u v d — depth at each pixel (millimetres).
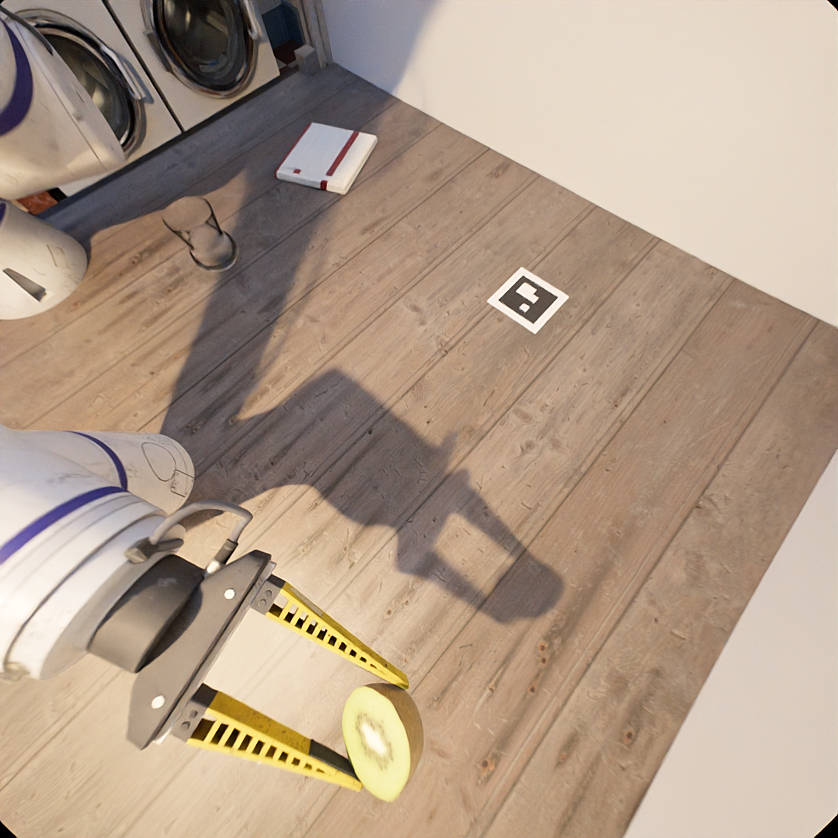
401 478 501
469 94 698
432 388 550
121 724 410
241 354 583
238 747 216
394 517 482
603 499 481
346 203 701
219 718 216
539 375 552
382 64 786
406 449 516
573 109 595
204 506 225
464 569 456
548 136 651
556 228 660
